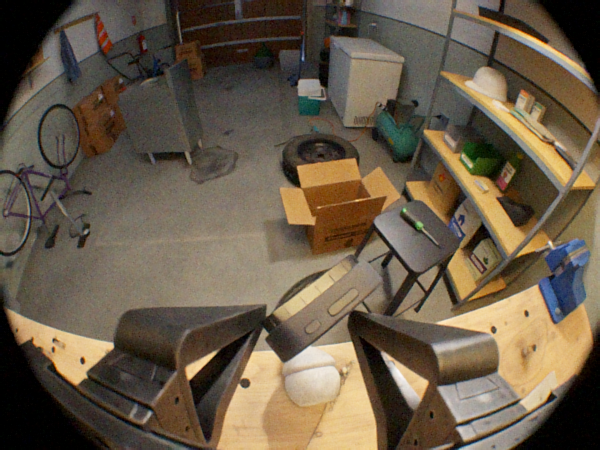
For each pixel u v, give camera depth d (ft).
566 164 2.016
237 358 0.275
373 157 7.419
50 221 5.481
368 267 0.361
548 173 1.994
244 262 4.958
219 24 12.429
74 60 5.487
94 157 7.786
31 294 3.704
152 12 10.500
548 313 1.232
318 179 5.076
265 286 4.619
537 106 2.561
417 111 7.060
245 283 4.646
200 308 0.252
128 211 5.831
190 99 6.179
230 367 0.259
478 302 4.264
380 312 4.272
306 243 5.299
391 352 0.220
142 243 5.162
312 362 0.977
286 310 0.323
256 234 5.435
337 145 6.824
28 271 4.135
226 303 4.351
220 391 0.222
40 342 0.959
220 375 0.245
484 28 3.374
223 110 9.647
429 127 6.559
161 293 4.380
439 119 5.886
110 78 8.187
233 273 4.781
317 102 8.759
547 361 0.977
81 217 5.643
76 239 5.102
